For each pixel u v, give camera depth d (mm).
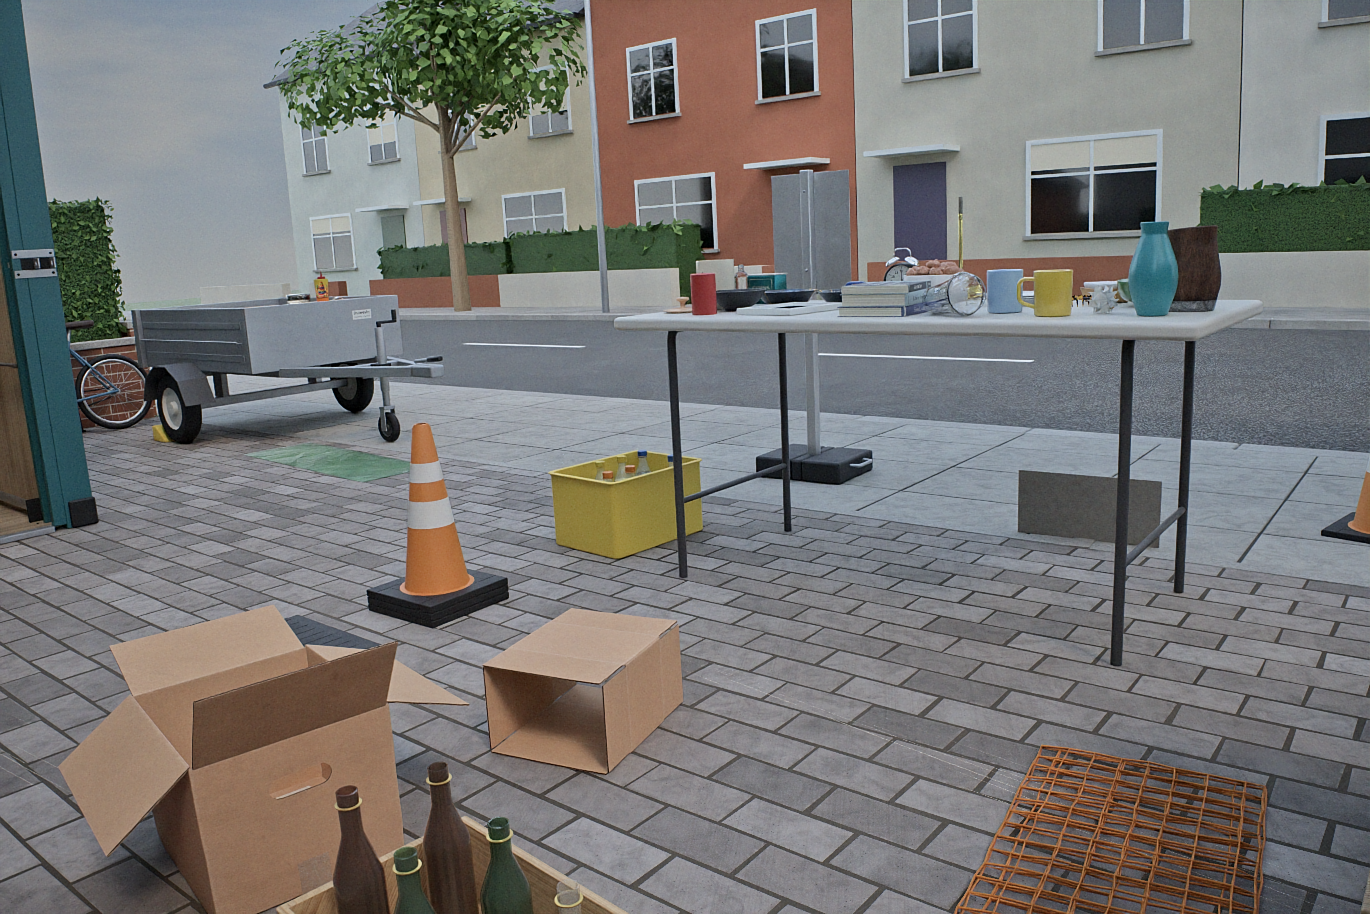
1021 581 2729
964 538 3149
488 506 3855
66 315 6385
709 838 1611
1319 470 3754
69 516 3801
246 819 1433
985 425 4974
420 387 7597
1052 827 1588
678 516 2871
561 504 3239
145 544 3535
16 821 1731
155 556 3384
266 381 8568
